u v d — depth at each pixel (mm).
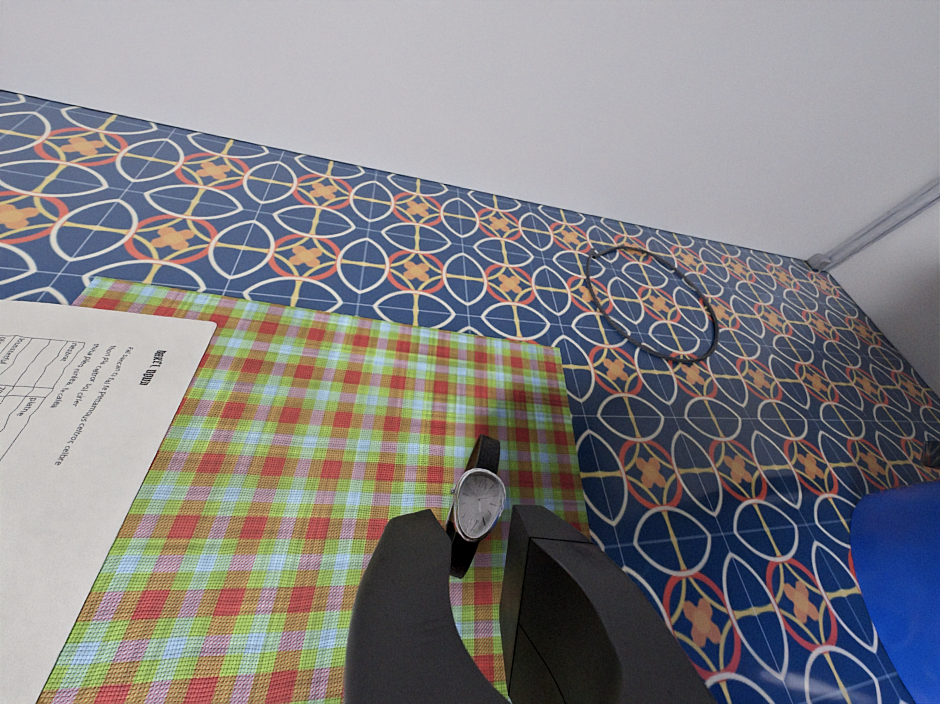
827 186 423
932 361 431
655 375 305
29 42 250
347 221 302
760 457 287
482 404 239
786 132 359
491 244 341
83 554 145
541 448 233
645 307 356
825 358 400
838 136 368
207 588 151
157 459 171
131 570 147
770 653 204
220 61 269
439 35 267
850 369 403
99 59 262
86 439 167
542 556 106
